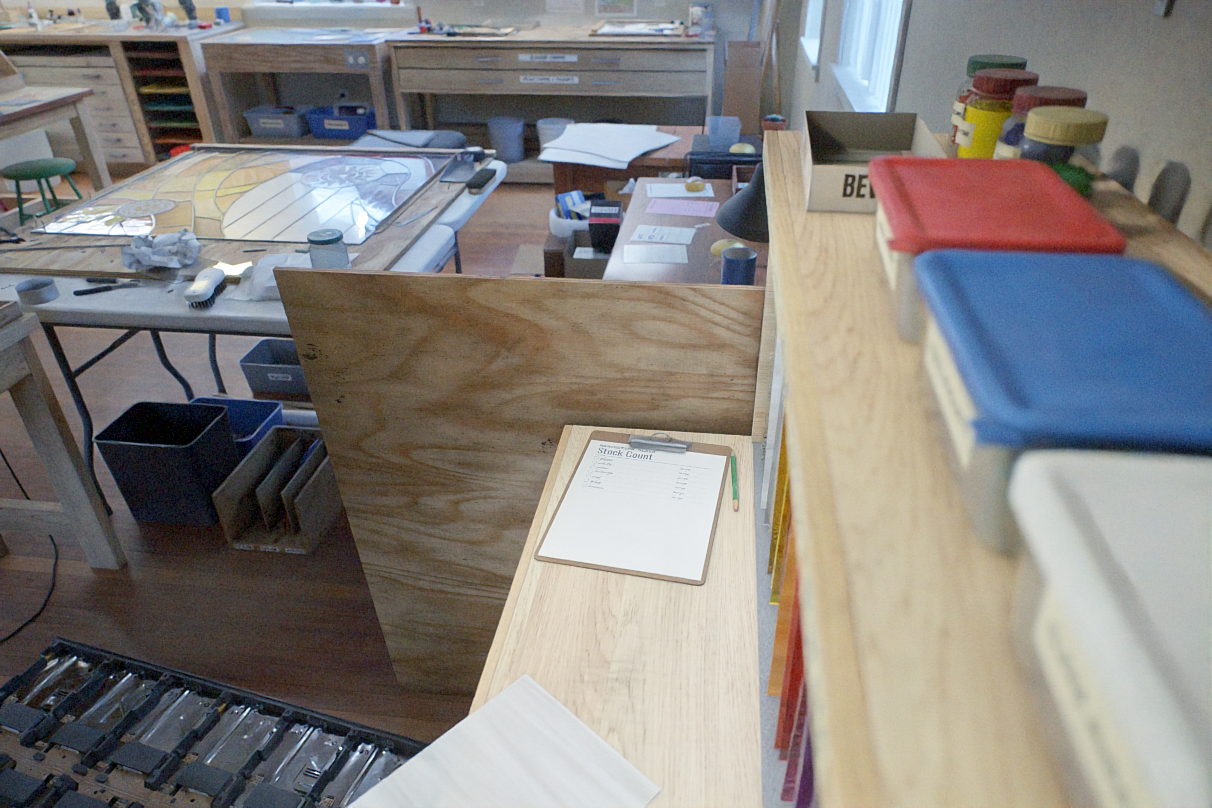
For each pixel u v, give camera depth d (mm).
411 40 4939
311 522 2311
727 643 953
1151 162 830
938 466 434
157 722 1697
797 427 469
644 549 1086
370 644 2054
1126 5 903
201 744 1656
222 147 3193
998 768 283
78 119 4231
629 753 831
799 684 785
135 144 5508
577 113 5702
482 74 5034
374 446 1467
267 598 2194
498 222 4749
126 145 5520
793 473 466
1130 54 887
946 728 297
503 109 5753
